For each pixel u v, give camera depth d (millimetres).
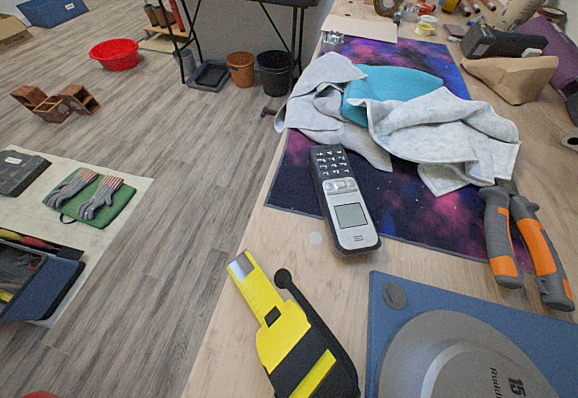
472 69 423
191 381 156
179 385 714
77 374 715
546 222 245
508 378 133
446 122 306
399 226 235
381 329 171
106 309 831
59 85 1673
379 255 217
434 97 334
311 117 327
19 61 1857
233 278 187
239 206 1123
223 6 1552
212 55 1905
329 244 221
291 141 305
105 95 1621
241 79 1662
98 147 1317
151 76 1794
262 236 224
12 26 1968
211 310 847
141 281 896
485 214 233
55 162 1234
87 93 1449
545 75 359
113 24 2368
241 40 1730
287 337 127
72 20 2396
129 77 1774
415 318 168
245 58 1712
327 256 214
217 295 879
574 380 154
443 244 225
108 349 759
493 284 204
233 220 1076
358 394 117
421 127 302
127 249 970
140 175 1210
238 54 1684
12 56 1902
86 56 1946
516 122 353
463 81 420
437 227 236
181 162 1277
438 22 605
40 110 1377
